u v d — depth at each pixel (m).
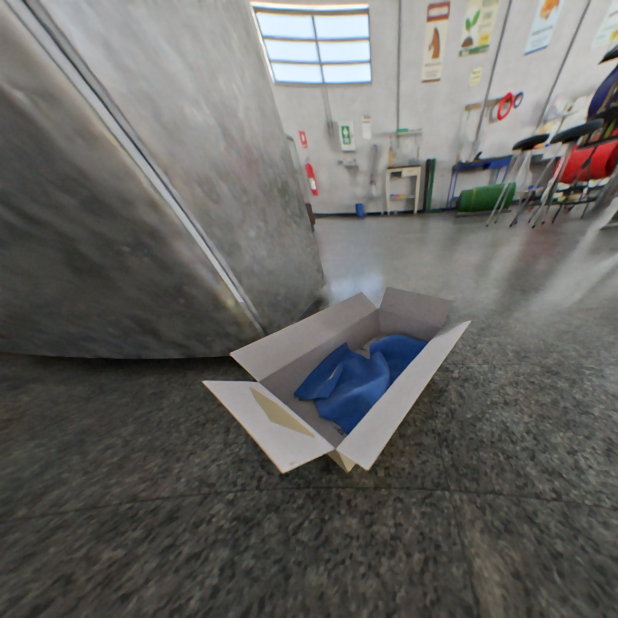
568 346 0.590
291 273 0.699
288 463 0.206
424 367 0.351
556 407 0.427
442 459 0.346
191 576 0.267
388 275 1.233
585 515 0.295
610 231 1.729
